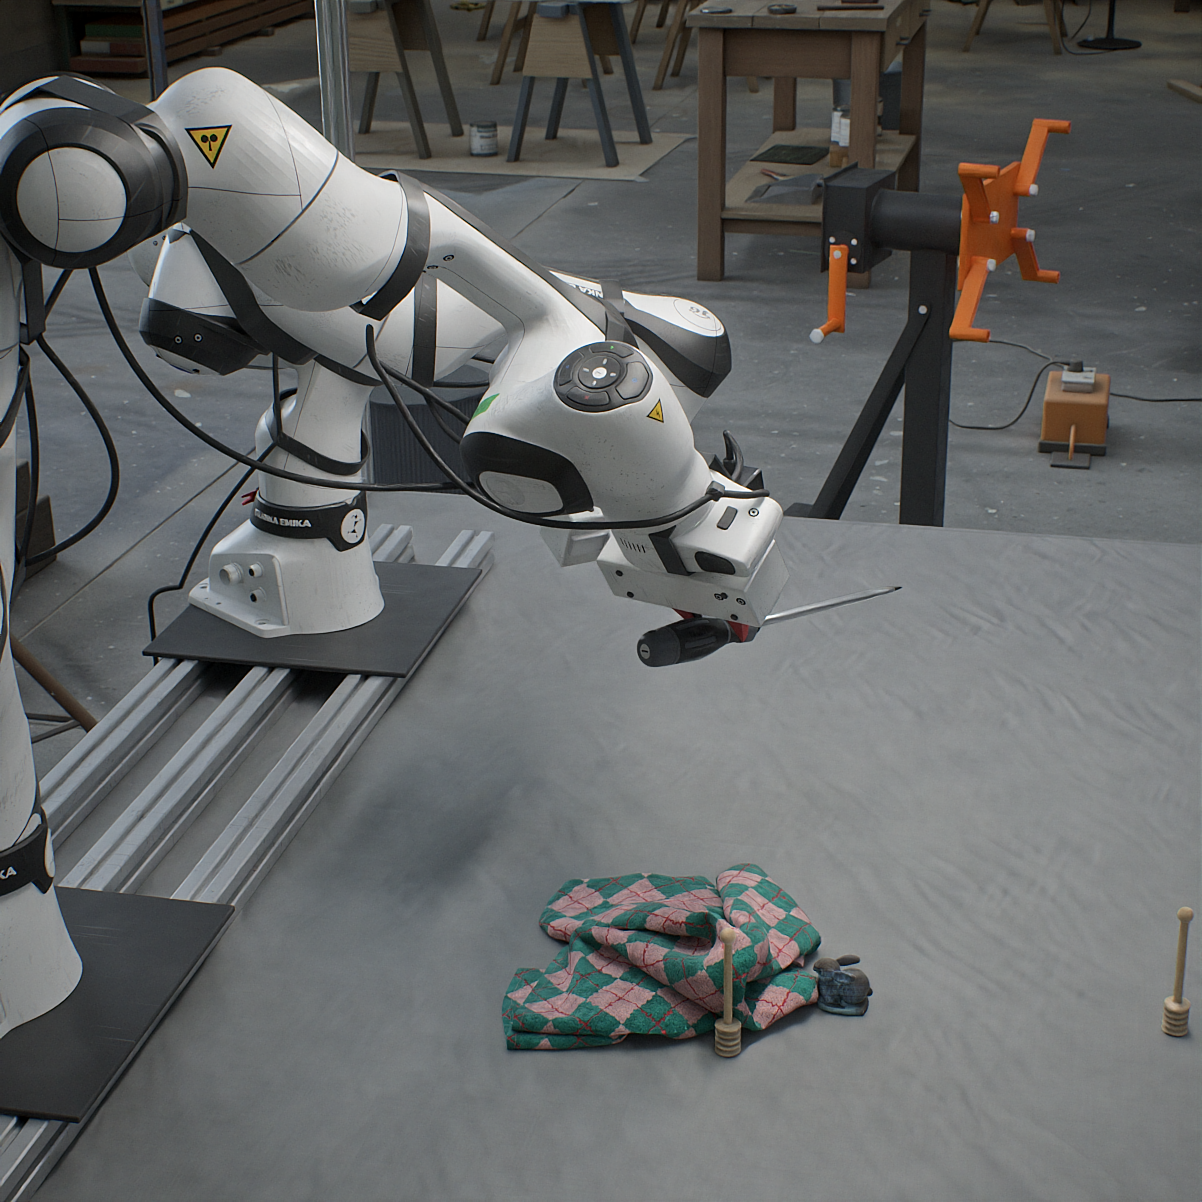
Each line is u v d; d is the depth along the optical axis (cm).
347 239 145.8
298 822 196.6
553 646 235.0
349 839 195.4
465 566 246.5
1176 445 510.3
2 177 134.0
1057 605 243.9
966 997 170.4
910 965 174.8
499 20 1216.5
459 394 441.3
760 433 522.7
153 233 140.2
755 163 720.4
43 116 135.0
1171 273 662.8
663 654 166.6
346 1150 153.3
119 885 185.1
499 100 969.7
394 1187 149.4
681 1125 155.5
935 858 190.9
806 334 604.2
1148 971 173.6
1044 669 227.9
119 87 1015.0
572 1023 163.7
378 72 886.9
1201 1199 147.2
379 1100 158.8
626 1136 154.4
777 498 479.8
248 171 142.1
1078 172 806.0
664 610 244.0
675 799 201.8
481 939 179.3
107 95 139.6
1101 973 173.4
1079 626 238.3
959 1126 155.0
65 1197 148.9
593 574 254.4
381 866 190.8
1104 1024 166.7
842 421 530.6
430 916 182.8
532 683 226.2
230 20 1128.6
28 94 139.8
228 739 205.9
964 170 347.4
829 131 772.4
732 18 625.9
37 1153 149.1
